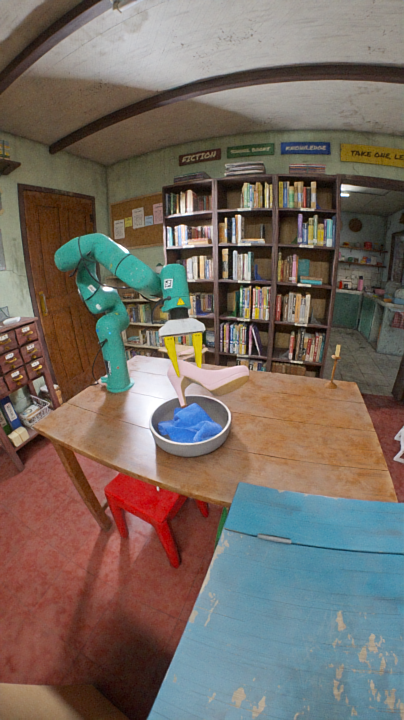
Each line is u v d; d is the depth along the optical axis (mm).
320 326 1780
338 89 868
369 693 94
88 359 2374
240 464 590
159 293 672
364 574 213
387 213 3509
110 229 2317
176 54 693
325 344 1819
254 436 691
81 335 2228
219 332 2106
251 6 428
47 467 1352
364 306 3960
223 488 520
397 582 191
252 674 130
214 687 120
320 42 565
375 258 4104
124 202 2128
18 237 1385
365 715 78
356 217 3954
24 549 808
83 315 2220
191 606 694
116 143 1575
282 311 2110
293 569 238
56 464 1390
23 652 411
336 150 1402
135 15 444
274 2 401
